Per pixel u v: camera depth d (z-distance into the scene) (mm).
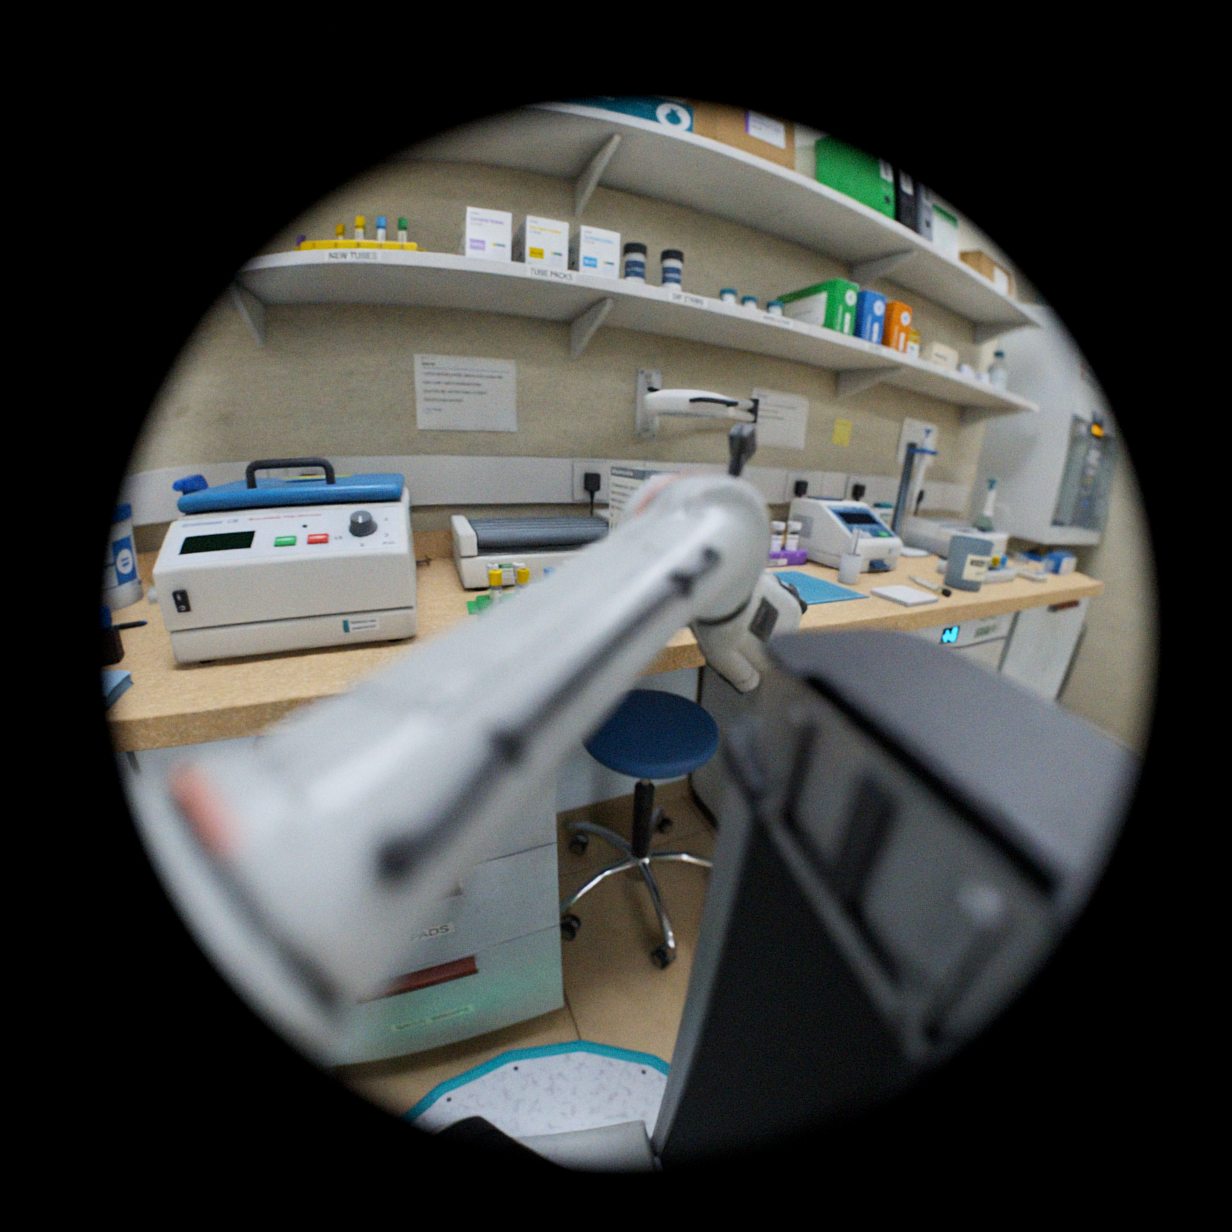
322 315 781
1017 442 1565
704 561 231
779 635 218
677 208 963
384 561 535
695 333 1013
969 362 1517
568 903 1113
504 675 141
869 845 138
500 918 715
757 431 1257
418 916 106
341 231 648
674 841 1457
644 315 893
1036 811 108
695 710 1115
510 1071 638
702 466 1177
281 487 543
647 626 198
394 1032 719
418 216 780
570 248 788
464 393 937
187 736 412
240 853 80
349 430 877
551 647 156
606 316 913
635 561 209
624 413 1096
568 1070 648
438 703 125
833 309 960
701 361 1126
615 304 828
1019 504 1598
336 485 564
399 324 844
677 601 219
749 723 251
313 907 83
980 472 1721
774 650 201
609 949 1109
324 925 84
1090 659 1944
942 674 185
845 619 764
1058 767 125
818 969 158
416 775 110
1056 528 1542
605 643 165
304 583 506
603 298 795
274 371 781
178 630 464
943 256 1002
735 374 1175
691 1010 301
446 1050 851
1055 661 1332
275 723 448
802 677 187
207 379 730
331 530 533
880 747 234
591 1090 621
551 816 681
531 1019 935
